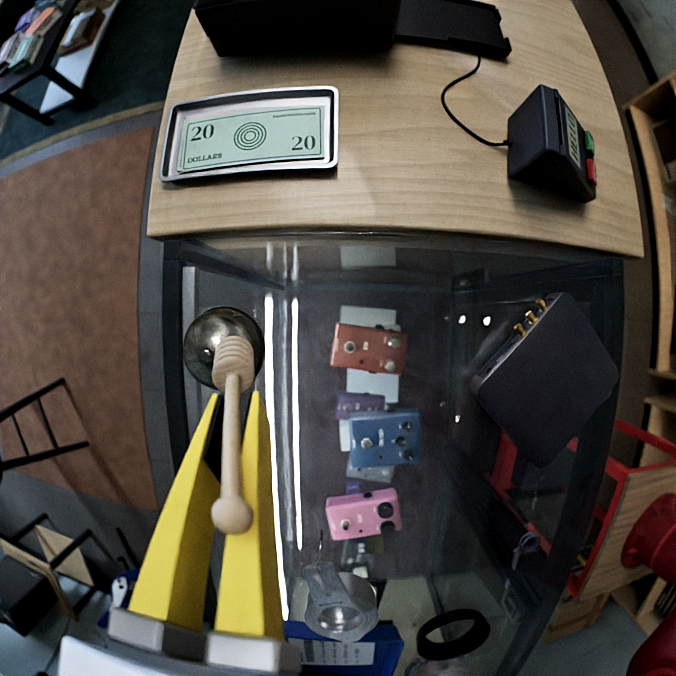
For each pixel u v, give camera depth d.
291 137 0.345
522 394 0.336
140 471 1.377
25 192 1.281
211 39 0.296
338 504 0.605
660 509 0.509
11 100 0.882
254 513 0.106
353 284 1.147
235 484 0.108
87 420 1.364
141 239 1.301
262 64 0.344
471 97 0.344
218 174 0.342
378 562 1.225
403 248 0.481
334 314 1.153
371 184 0.356
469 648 0.379
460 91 0.343
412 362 1.161
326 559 1.226
